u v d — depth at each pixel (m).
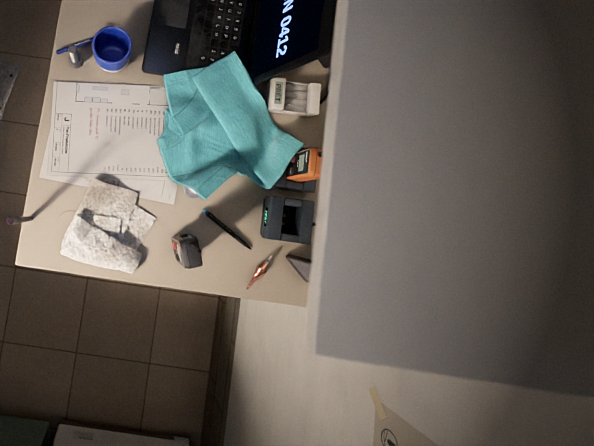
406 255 0.309
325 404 0.709
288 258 0.768
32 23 1.588
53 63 0.812
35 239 0.776
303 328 0.827
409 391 0.525
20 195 1.519
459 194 0.315
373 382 0.595
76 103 0.801
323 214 0.316
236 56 0.777
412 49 0.326
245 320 1.180
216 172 0.739
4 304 1.477
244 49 0.809
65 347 1.467
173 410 1.453
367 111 0.320
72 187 0.788
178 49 0.806
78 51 0.816
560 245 0.312
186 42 0.808
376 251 0.309
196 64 0.804
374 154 0.316
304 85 0.805
